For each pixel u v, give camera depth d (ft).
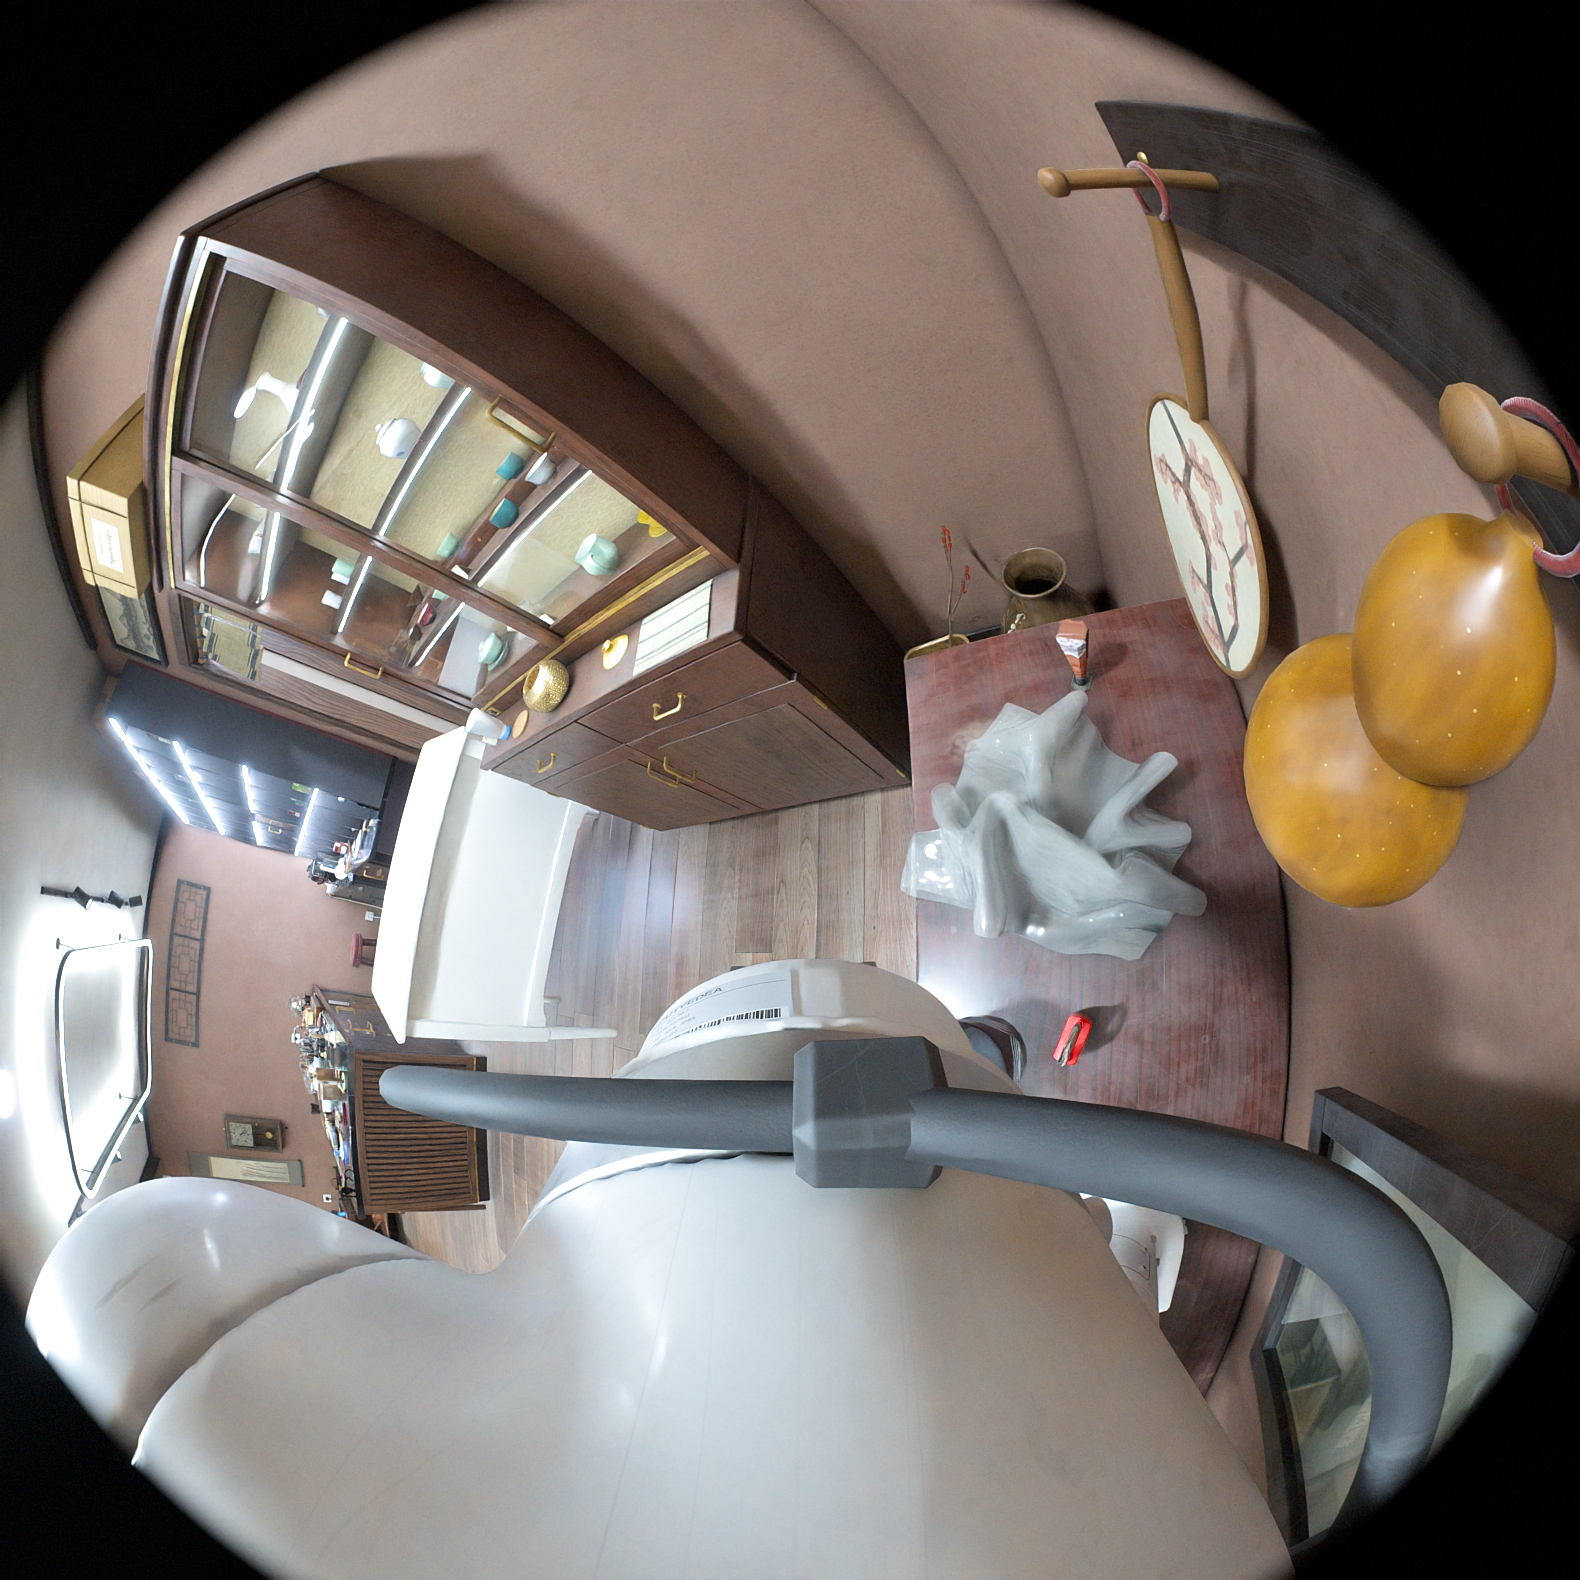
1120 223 0.327
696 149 0.698
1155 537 1.463
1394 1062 0.355
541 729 3.461
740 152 0.732
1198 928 1.051
